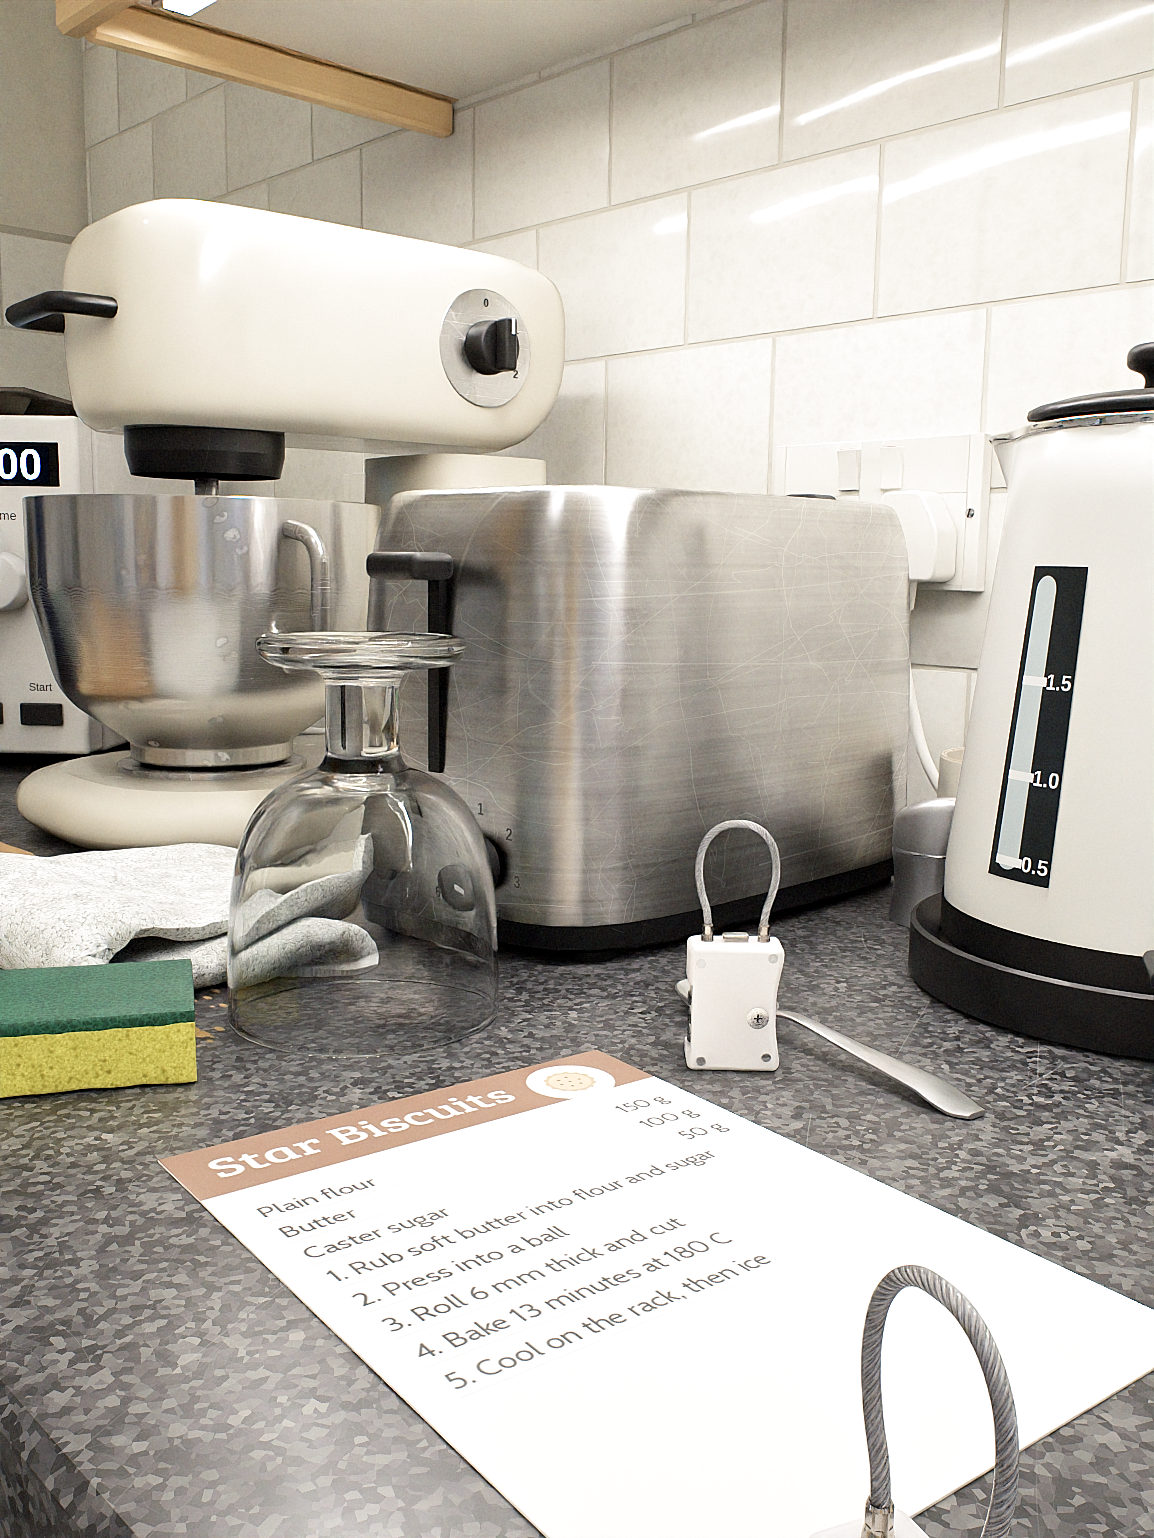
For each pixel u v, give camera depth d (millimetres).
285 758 817
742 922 608
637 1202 348
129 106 1450
